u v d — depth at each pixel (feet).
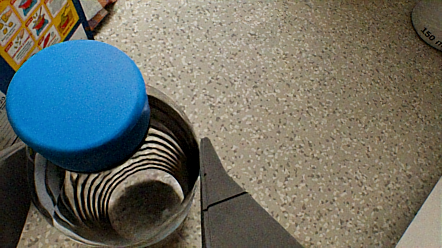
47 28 0.548
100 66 0.207
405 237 0.733
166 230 0.353
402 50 1.048
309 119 0.887
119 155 0.214
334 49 1.002
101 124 0.192
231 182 0.246
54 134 0.185
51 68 0.201
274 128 0.859
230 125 0.842
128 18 0.927
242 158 0.811
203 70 0.896
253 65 0.929
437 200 0.749
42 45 0.552
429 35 1.049
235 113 0.858
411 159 0.887
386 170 0.861
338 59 0.989
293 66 0.950
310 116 0.891
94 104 0.196
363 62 1.000
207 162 0.282
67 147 0.183
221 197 0.225
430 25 1.034
